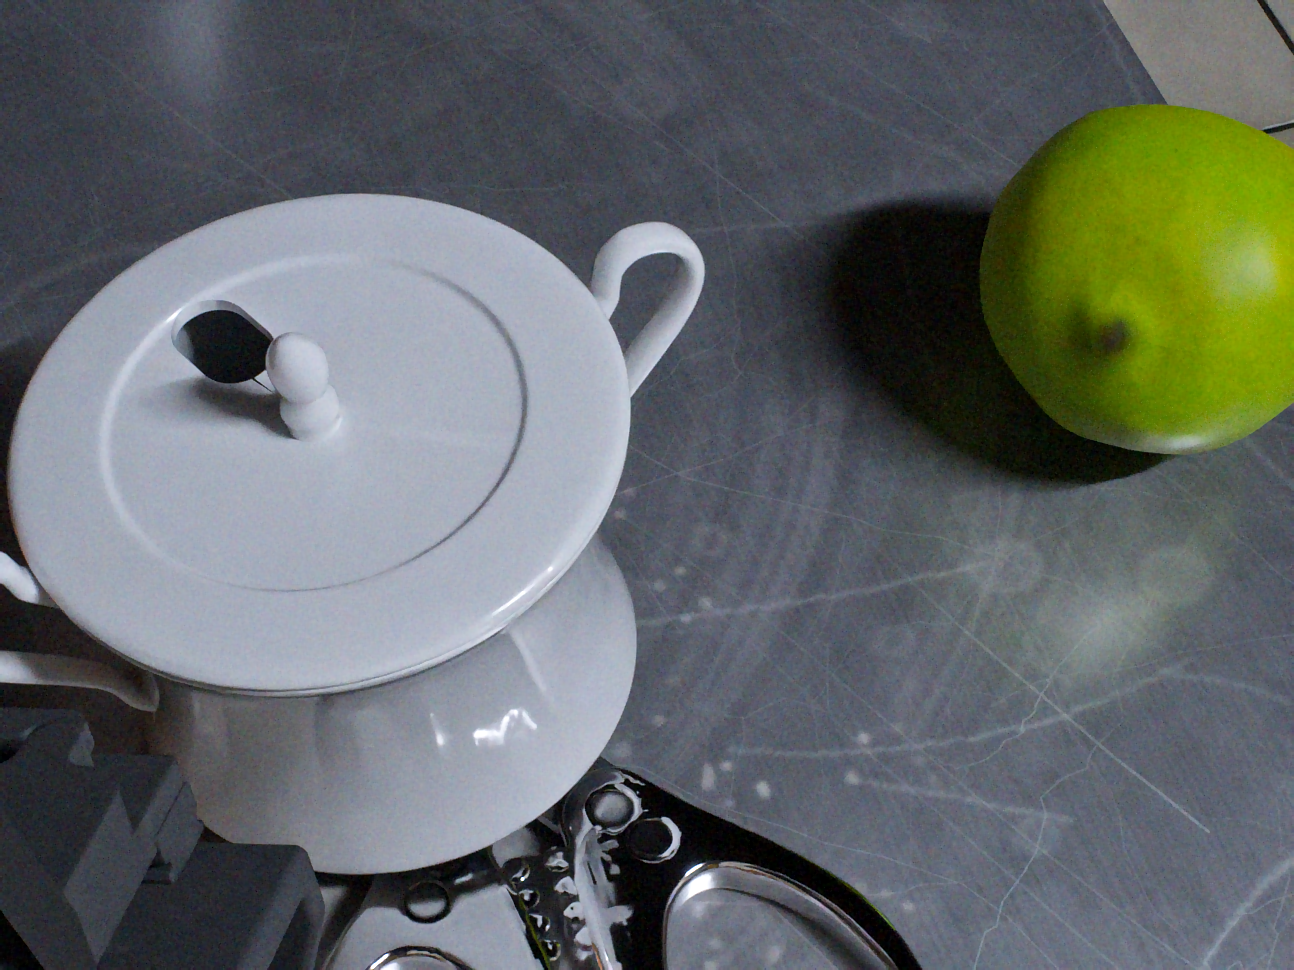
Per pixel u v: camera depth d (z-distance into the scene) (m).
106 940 0.317
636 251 0.541
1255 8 1.926
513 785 0.558
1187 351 0.590
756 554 0.623
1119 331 0.591
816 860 0.583
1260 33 1.913
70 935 0.304
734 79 0.698
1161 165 0.594
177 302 0.550
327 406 0.527
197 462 0.531
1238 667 0.609
